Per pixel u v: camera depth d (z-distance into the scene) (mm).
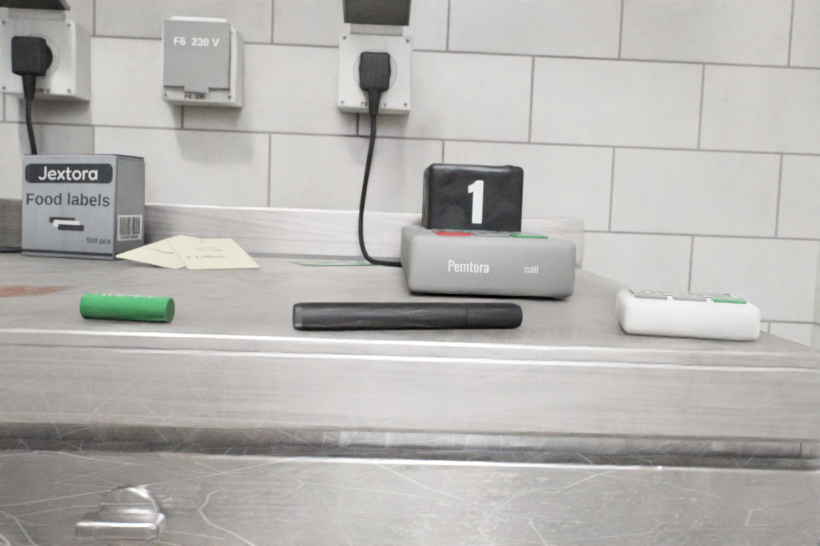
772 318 1024
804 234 1016
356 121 985
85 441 420
